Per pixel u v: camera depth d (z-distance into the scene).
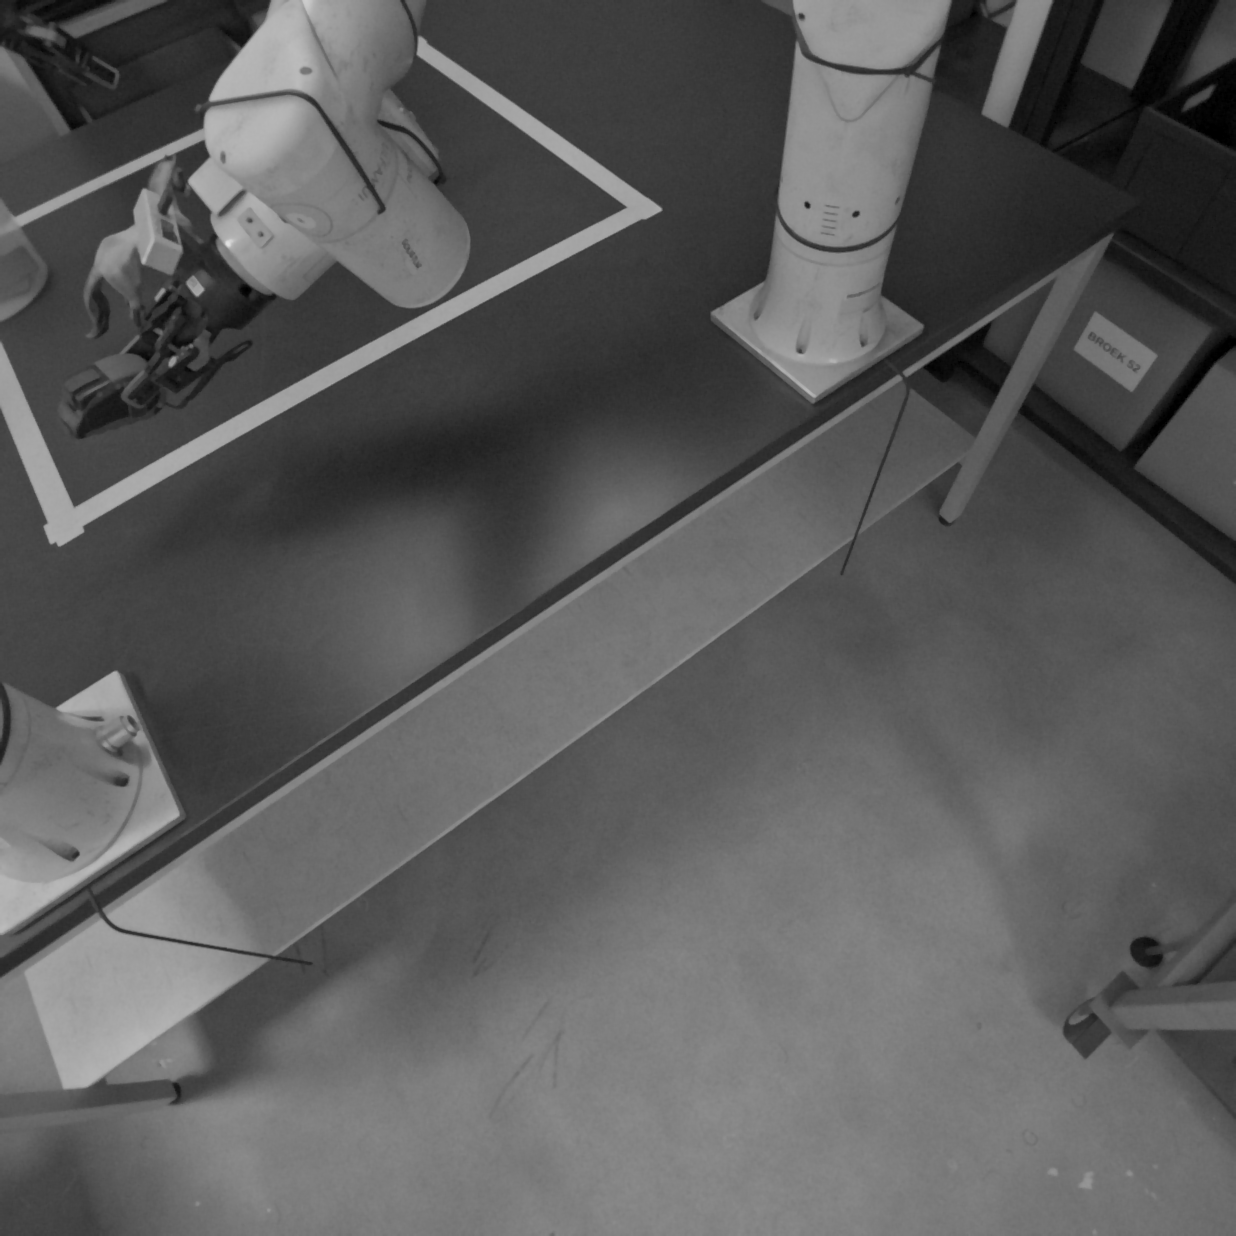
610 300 0.955
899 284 0.939
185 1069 1.254
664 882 1.355
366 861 1.177
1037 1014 1.216
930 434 1.495
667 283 0.964
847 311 0.816
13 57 1.362
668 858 1.374
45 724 0.600
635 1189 1.142
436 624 0.754
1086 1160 1.116
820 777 1.424
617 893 1.351
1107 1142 1.125
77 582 0.807
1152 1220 1.072
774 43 1.230
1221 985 0.894
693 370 0.890
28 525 0.849
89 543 0.830
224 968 1.114
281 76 0.478
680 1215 1.123
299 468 0.859
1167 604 1.542
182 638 0.765
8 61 1.567
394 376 0.917
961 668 1.507
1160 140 1.179
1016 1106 1.158
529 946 1.318
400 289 0.641
